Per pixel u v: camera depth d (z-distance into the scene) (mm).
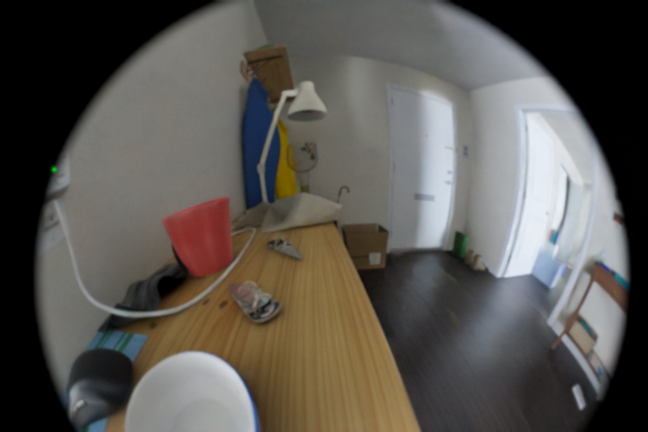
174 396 63
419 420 597
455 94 1081
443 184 1769
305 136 1422
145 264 222
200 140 348
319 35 551
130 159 133
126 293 164
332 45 711
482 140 1262
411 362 894
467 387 675
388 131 1437
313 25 408
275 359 108
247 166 684
